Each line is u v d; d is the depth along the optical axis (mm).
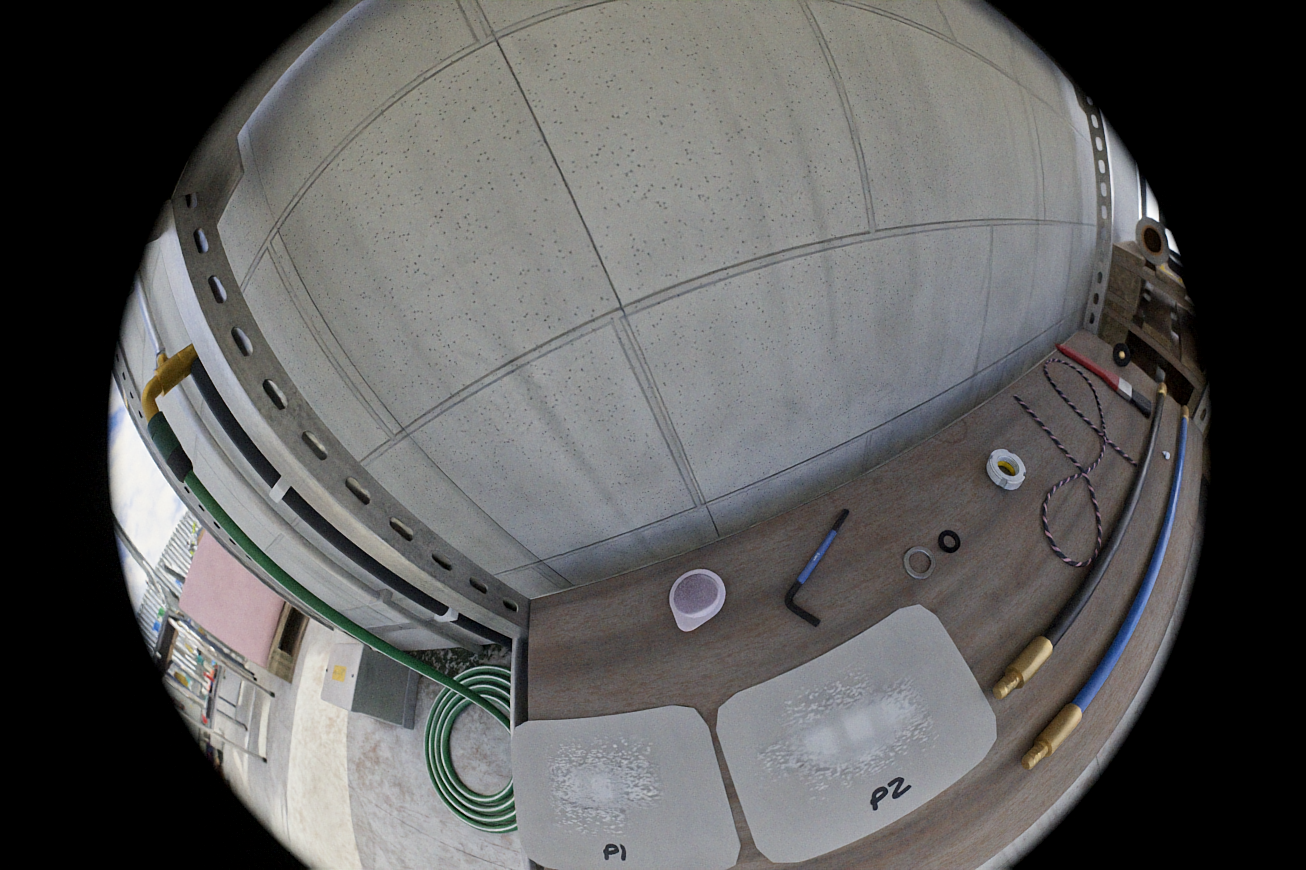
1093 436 147
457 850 154
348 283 136
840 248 191
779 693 182
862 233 184
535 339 201
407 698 414
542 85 97
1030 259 192
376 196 109
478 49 66
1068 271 198
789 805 111
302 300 125
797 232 182
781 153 144
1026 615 118
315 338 146
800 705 169
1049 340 297
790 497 366
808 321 227
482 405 222
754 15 69
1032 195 129
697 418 268
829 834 80
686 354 230
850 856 57
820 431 306
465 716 397
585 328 204
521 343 200
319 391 171
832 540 261
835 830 81
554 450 261
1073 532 122
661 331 215
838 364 258
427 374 195
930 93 89
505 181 133
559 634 282
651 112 122
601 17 68
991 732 75
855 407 295
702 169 150
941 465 258
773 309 217
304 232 96
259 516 220
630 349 220
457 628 461
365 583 345
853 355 254
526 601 321
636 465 287
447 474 254
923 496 246
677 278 194
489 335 191
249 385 85
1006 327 262
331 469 148
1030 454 201
